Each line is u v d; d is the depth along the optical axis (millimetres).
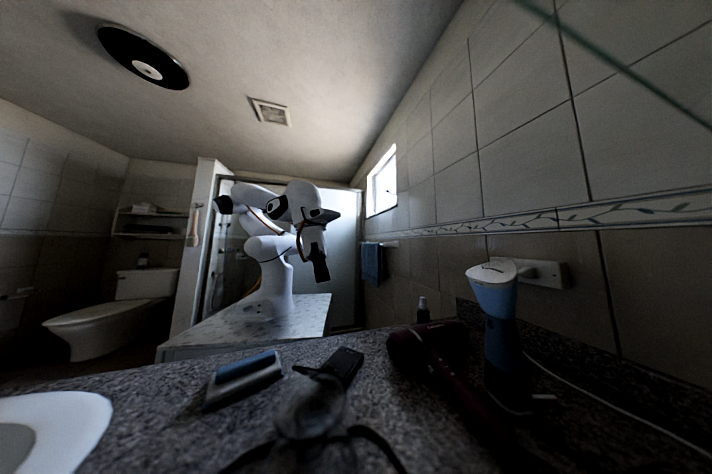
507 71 458
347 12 666
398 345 319
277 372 295
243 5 648
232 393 256
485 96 516
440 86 714
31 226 1223
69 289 1433
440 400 256
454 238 600
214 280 1402
